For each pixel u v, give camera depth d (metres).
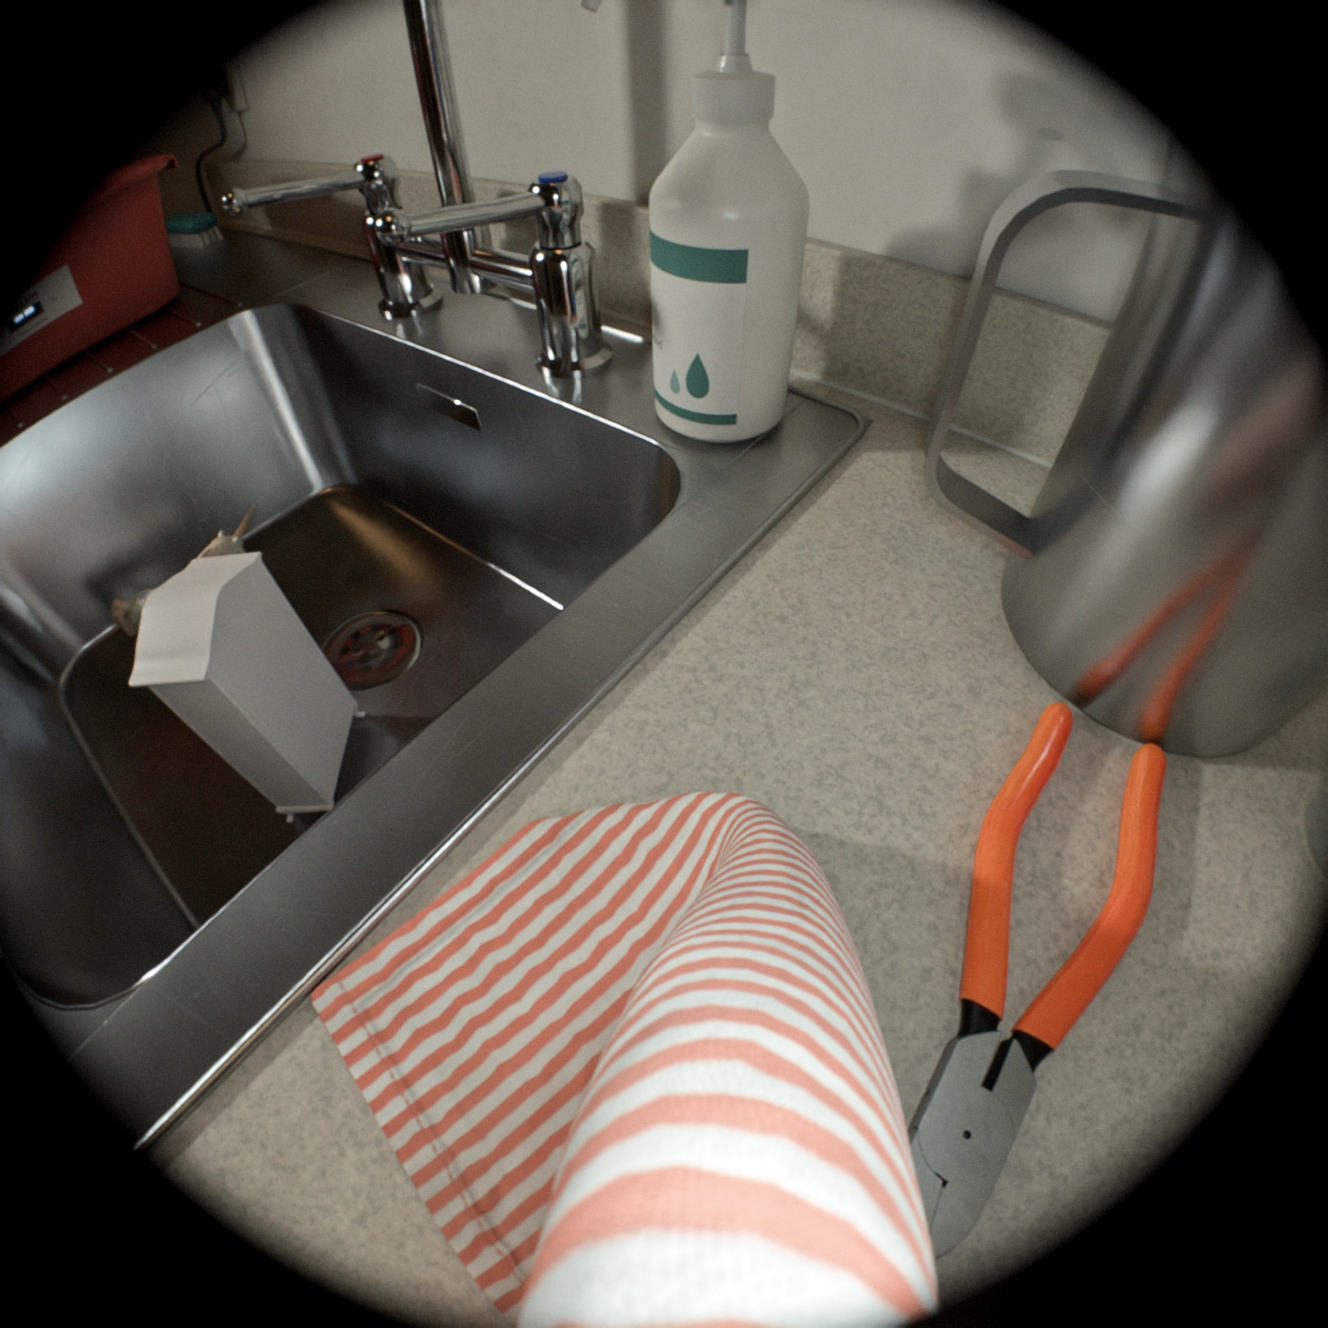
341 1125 0.153
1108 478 0.184
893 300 0.327
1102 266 0.265
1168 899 0.183
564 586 0.506
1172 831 0.198
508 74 0.386
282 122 0.559
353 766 0.436
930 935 0.182
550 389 0.385
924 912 0.187
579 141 0.392
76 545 0.473
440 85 0.318
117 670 0.496
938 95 0.259
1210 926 0.176
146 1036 0.162
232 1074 0.159
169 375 0.478
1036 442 0.326
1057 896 0.187
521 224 0.451
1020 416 0.323
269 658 0.342
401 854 0.201
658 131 0.356
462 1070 0.161
